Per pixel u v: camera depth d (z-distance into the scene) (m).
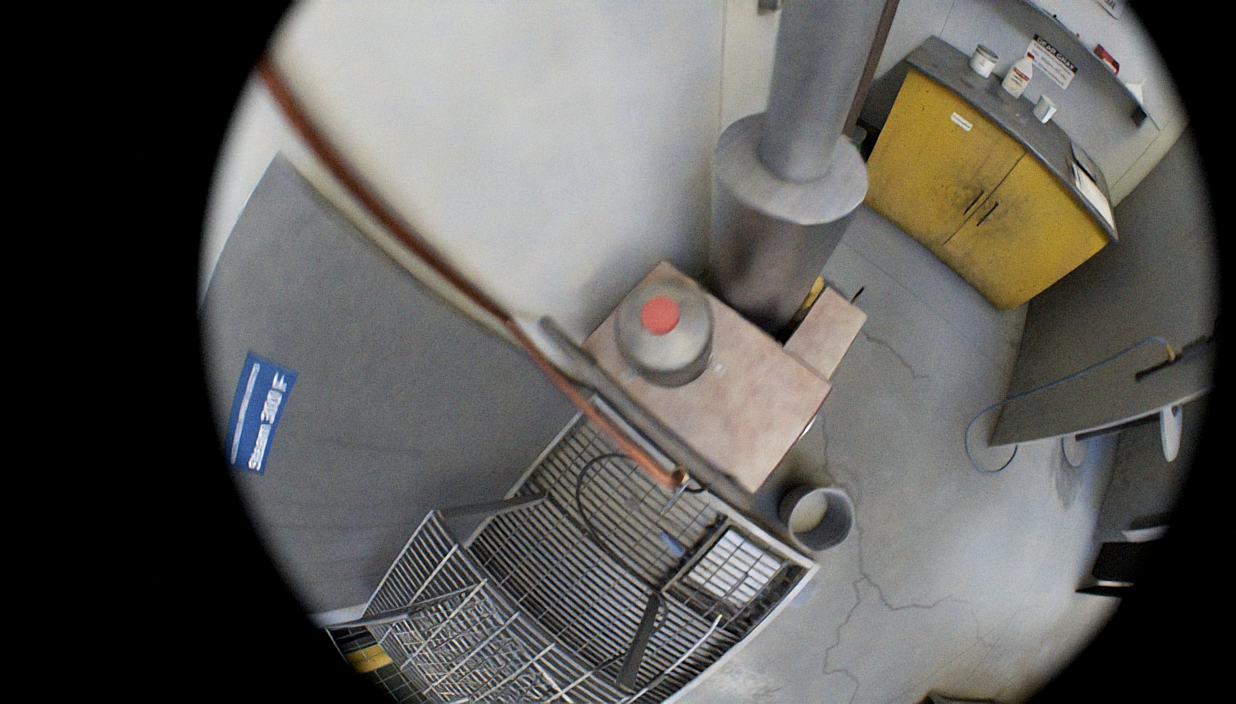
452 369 0.540
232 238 0.088
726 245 0.658
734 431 0.730
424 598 0.415
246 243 0.110
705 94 0.756
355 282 0.285
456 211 0.426
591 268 0.844
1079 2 0.408
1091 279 0.984
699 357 0.632
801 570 1.007
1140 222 0.652
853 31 0.280
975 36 0.980
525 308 0.710
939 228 1.455
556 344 0.486
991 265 1.343
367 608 0.336
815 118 0.402
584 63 0.446
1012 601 0.833
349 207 0.259
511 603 0.469
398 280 0.352
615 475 1.221
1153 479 0.577
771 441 0.721
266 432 0.163
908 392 1.361
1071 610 0.631
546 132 0.484
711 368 0.783
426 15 0.202
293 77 0.100
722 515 1.167
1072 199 0.796
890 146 1.335
